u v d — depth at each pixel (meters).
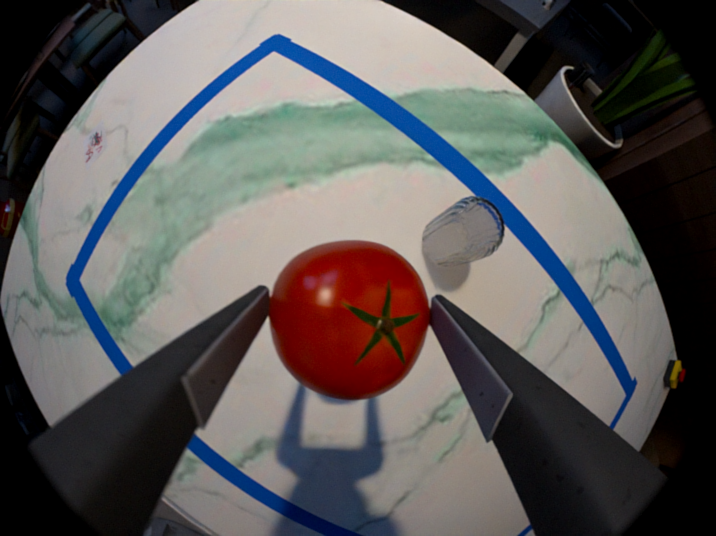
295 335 0.084
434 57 0.386
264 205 0.335
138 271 0.310
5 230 0.555
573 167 0.386
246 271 0.324
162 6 1.192
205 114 0.343
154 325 0.304
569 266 0.361
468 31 1.014
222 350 0.063
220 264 0.322
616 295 0.367
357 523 0.290
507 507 0.305
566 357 0.344
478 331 0.075
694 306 0.424
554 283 0.355
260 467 0.293
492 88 0.389
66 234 0.299
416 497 0.303
